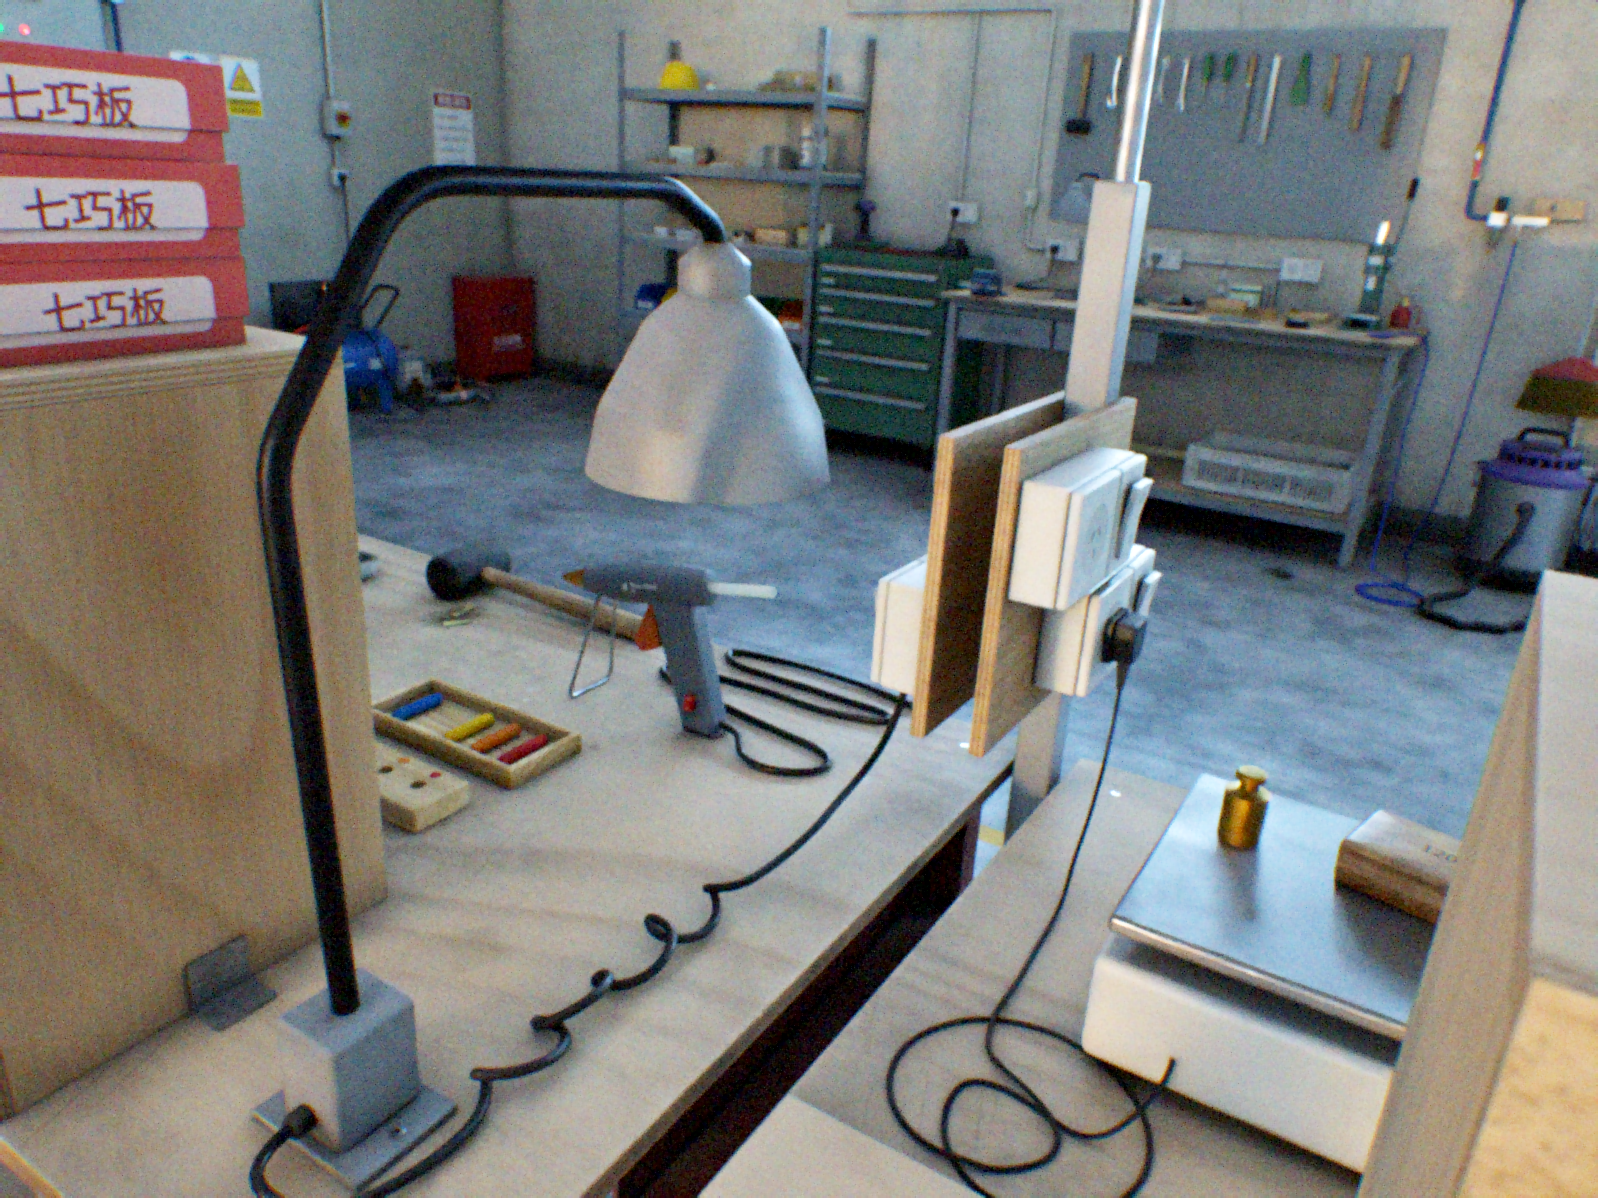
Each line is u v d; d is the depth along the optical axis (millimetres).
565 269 6795
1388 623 3774
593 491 4750
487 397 6256
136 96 583
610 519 4392
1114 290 898
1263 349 4853
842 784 1023
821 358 5487
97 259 588
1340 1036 625
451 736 1040
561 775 1011
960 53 5203
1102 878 906
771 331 737
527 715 1073
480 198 6714
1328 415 4787
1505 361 4403
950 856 1126
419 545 3979
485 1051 695
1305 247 4665
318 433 694
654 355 723
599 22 6201
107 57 568
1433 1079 291
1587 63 4037
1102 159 4977
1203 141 4744
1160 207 4903
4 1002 612
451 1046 697
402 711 1078
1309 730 2977
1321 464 4652
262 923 743
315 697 547
